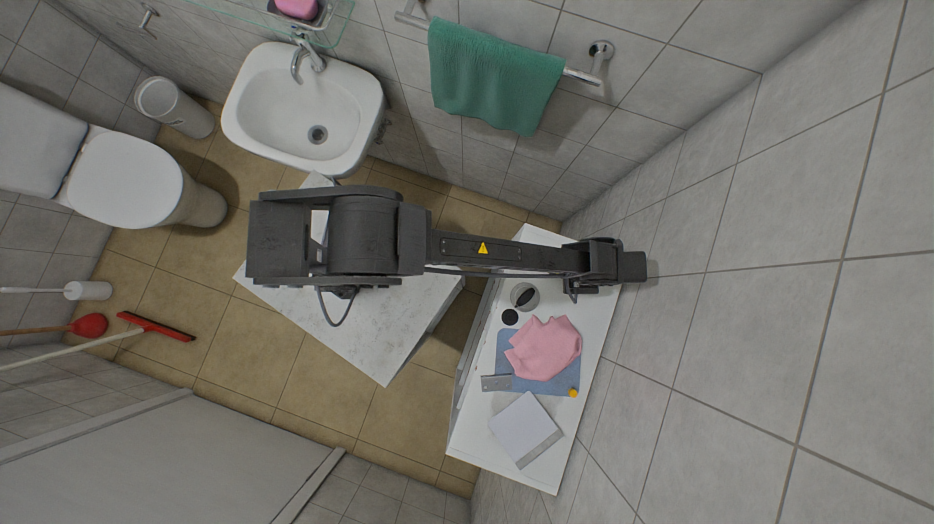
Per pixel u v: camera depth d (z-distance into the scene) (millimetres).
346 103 1040
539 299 818
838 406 308
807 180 422
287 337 1726
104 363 1683
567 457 786
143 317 1733
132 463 1161
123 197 1332
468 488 1645
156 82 1623
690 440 460
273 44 1006
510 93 737
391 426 1677
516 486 1069
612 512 567
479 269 1754
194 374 1710
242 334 1729
